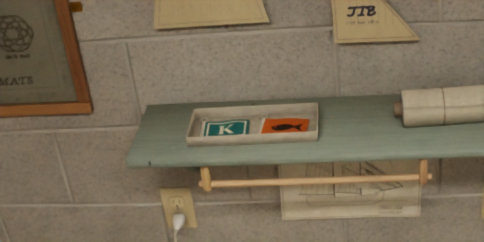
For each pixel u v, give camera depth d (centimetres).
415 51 151.2
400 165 165.5
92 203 182.2
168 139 152.8
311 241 180.1
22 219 187.5
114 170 175.7
